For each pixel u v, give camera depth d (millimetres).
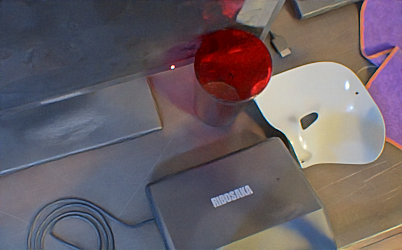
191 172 625
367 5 722
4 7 393
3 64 491
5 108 610
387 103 695
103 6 437
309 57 713
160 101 701
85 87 621
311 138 679
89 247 660
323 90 681
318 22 725
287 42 718
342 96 677
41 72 536
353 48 716
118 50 539
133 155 685
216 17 530
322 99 685
